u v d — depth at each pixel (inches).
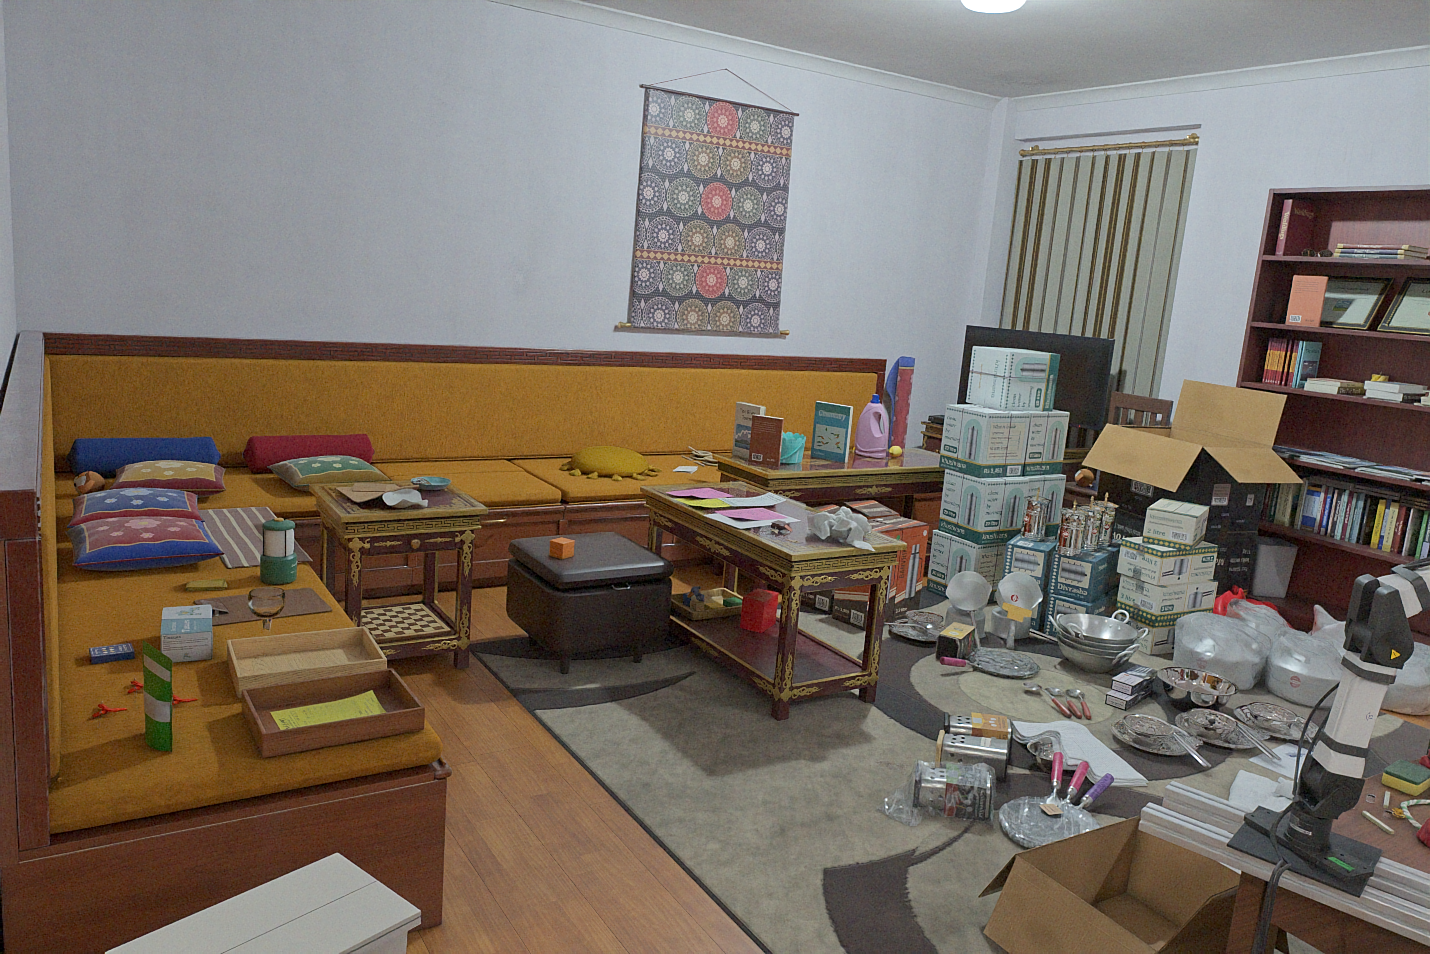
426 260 199.07
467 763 120.67
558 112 207.25
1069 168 256.36
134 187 171.40
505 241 206.62
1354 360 199.13
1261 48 196.70
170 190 174.22
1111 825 100.61
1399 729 152.69
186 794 78.02
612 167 215.68
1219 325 222.80
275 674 93.58
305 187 185.21
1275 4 168.49
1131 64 218.10
